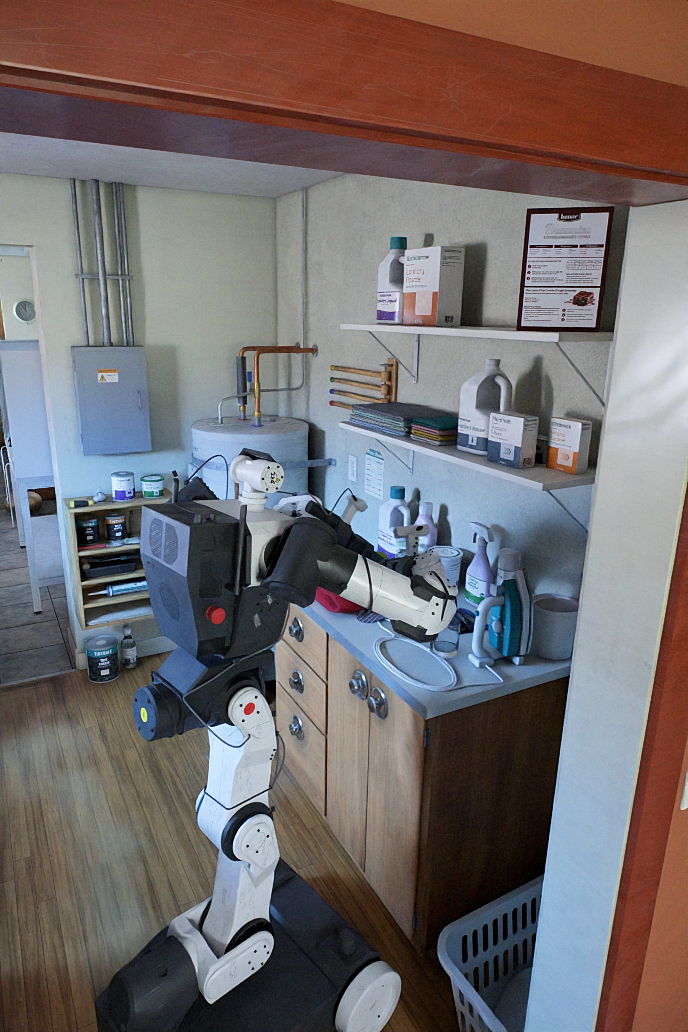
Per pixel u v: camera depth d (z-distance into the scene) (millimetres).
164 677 1468
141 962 1595
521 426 1765
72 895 2209
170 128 482
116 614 3434
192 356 3440
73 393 3226
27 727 3089
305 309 3285
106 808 2595
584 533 1911
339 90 469
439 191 2286
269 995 1718
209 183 3046
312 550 1283
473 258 2178
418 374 2524
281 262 3460
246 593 1373
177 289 3321
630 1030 1059
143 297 3258
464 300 2242
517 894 1905
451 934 1789
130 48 405
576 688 974
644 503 835
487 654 1861
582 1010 1047
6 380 3792
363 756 2058
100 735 3039
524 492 2104
